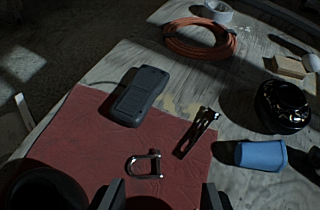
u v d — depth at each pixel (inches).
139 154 18.20
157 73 22.19
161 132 19.65
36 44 84.21
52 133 18.33
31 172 12.80
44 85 71.65
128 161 17.73
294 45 31.32
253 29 32.14
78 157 17.40
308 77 26.97
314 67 26.13
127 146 18.51
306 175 18.27
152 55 25.70
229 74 25.17
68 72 76.22
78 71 76.94
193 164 18.10
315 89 25.71
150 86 20.99
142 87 20.81
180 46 25.91
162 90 21.89
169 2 34.07
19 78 72.43
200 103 22.14
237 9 35.57
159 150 18.19
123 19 99.20
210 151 18.96
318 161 17.09
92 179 16.47
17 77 72.62
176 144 19.10
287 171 18.43
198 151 18.86
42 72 75.13
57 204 11.68
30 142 17.62
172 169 17.70
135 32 28.08
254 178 17.84
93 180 16.43
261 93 19.99
